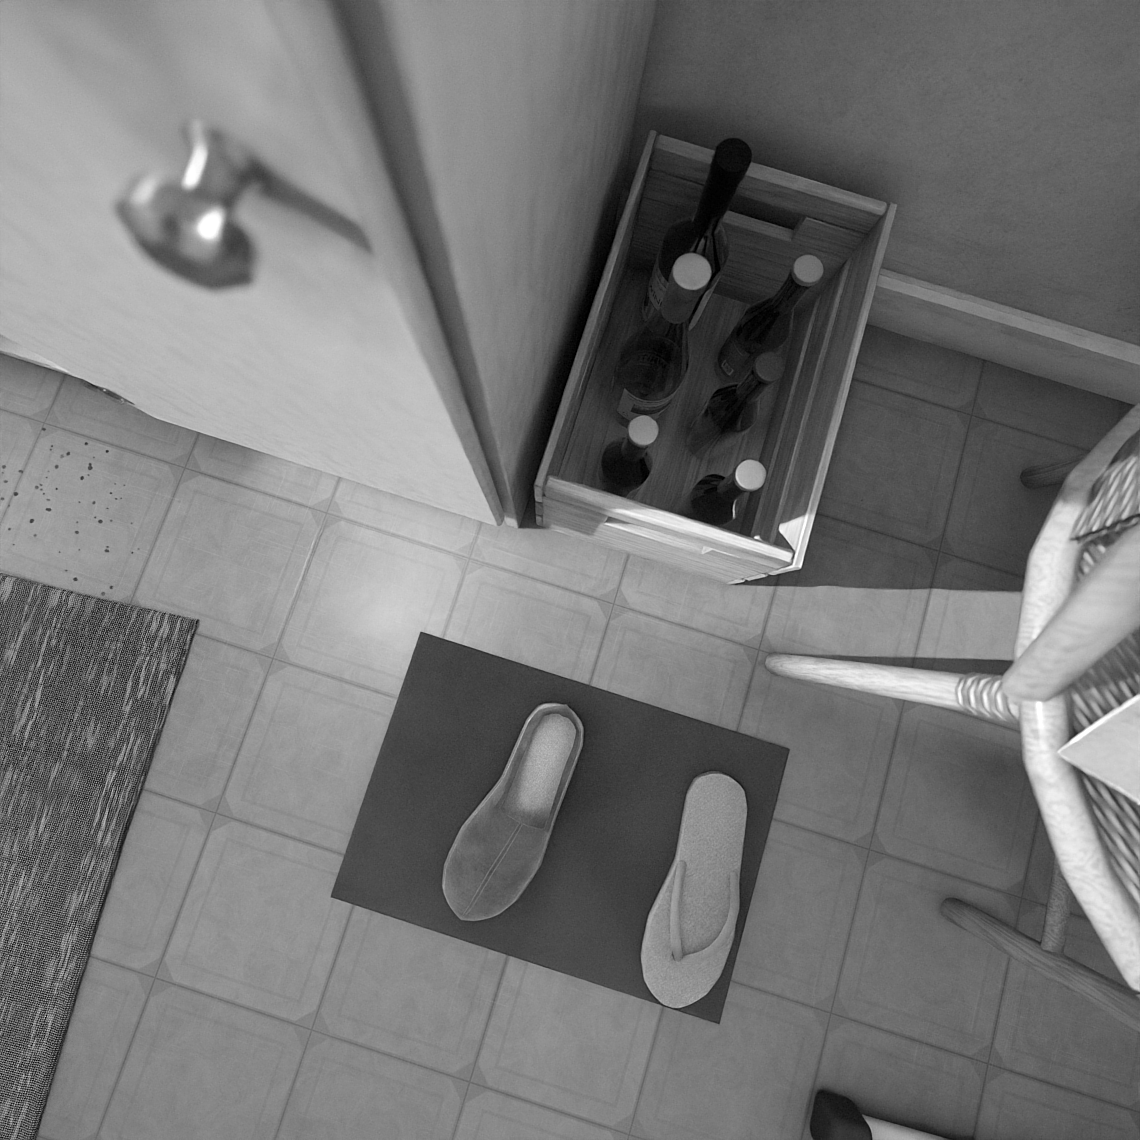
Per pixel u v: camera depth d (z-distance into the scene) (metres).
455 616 0.768
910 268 0.729
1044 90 0.499
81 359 0.489
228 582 0.767
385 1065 0.701
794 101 0.573
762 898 0.734
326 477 0.786
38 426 0.786
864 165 0.615
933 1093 0.711
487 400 0.341
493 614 0.769
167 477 0.781
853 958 0.728
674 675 0.765
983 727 0.766
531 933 0.717
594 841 0.731
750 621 0.776
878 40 0.501
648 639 0.770
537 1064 0.705
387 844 0.725
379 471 0.567
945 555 0.792
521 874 0.685
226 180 0.155
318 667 0.756
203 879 0.722
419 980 0.714
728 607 0.777
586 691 0.753
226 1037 0.701
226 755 0.740
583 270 0.600
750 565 0.617
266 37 0.117
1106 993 0.527
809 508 0.570
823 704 0.765
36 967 0.700
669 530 0.575
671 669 0.766
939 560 0.791
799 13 0.499
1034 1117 0.710
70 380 0.794
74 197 0.210
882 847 0.745
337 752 0.744
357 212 0.165
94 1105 0.689
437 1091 0.699
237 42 0.121
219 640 0.757
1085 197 0.577
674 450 0.792
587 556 0.781
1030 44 0.471
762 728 0.759
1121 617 0.273
